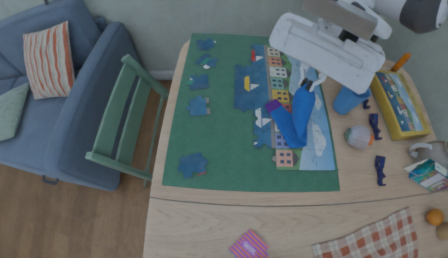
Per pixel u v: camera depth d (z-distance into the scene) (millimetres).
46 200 1040
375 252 313
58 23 694
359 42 259
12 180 1079
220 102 485
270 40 330
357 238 339
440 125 501
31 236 914
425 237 319
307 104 367
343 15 170
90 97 749
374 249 320
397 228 339
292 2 833
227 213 377
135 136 614
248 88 501
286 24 299
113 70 911
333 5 169
